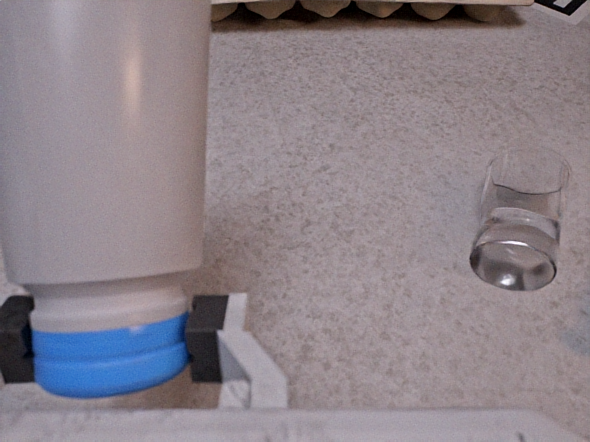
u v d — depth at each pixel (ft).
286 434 0.287
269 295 0.903
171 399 0.783
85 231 0.357
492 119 1.225
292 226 1.002
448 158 1.136
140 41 0.362
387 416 0.300
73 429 0.291
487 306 0.903
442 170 1.112
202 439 0.284
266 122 1.192
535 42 1.442
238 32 1.425
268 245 0.971
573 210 1.052
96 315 0.376
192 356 0.429
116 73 0.355
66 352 0.376
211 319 0.419
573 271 0.956
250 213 1.019
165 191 0.383
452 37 1.445
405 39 1.431
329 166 1.108
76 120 0.349
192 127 0.406
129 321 0.382
